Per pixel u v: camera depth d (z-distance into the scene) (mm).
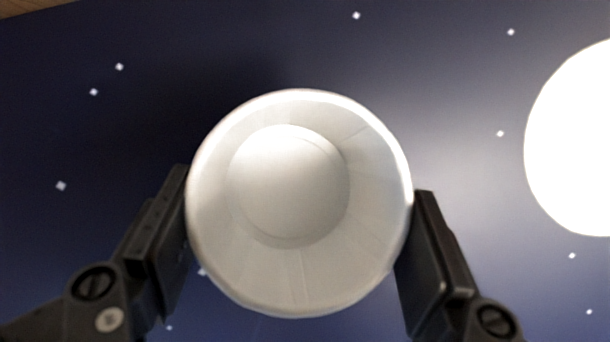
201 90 194
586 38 200
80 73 190
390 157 109
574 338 231
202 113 196
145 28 188
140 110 194
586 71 203
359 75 197
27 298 208
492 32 197
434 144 206
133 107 194
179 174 103
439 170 208
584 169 213
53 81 190
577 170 212
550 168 211
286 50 193
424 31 195
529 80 202
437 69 199
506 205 214
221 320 216
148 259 80
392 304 220
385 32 194
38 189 198
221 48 192
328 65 196
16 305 208
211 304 214
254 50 193
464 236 215
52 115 193
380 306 220
